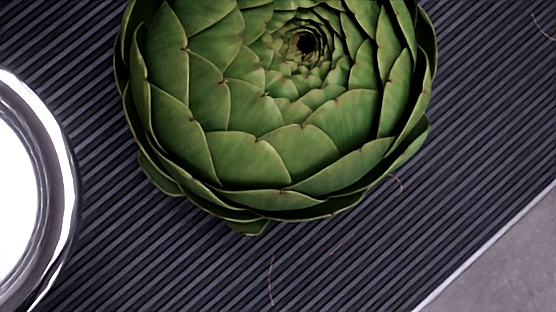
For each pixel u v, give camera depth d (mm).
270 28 268
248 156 274
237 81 265
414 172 413
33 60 385
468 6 422
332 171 280
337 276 404
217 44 270
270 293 397
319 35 272
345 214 406
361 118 280
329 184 288
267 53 265
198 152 279
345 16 274
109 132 389
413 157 413
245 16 270
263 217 325
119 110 390
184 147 282
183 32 269
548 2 429
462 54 420
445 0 420
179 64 270
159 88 281
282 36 265
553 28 429
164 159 288
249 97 265
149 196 391
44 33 386
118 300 386
